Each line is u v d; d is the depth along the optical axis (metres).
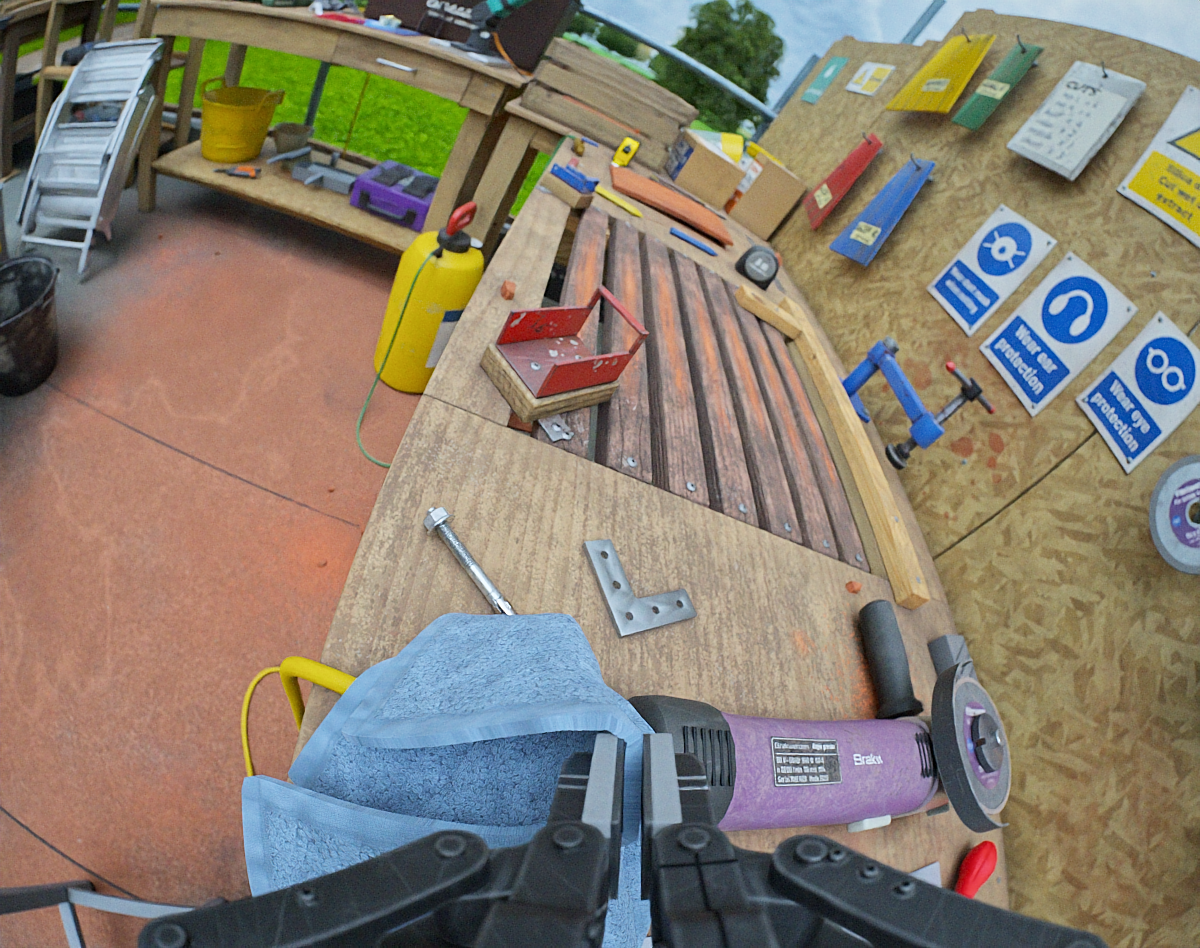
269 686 0.748
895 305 0.756
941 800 0.225
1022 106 0.504
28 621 0.487
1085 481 0.377
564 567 0.279
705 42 35.137
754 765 0.182
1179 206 0.247
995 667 0.414
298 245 1.513
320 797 0.104
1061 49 0.391
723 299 0.705
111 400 0.838
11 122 0.630
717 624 0.308
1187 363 0.259
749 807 0.175
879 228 0.786
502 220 1.818
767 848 0.218
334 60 0.942
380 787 0.145
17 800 0.283
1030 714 0.349
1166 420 0.284
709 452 0.441
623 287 0.551
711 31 32.763
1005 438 0.498
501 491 0.290
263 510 0.945
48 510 0.618
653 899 0.063
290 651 0.811
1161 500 0.259
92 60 0.634
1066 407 0.419
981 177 0.600
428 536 0.248
